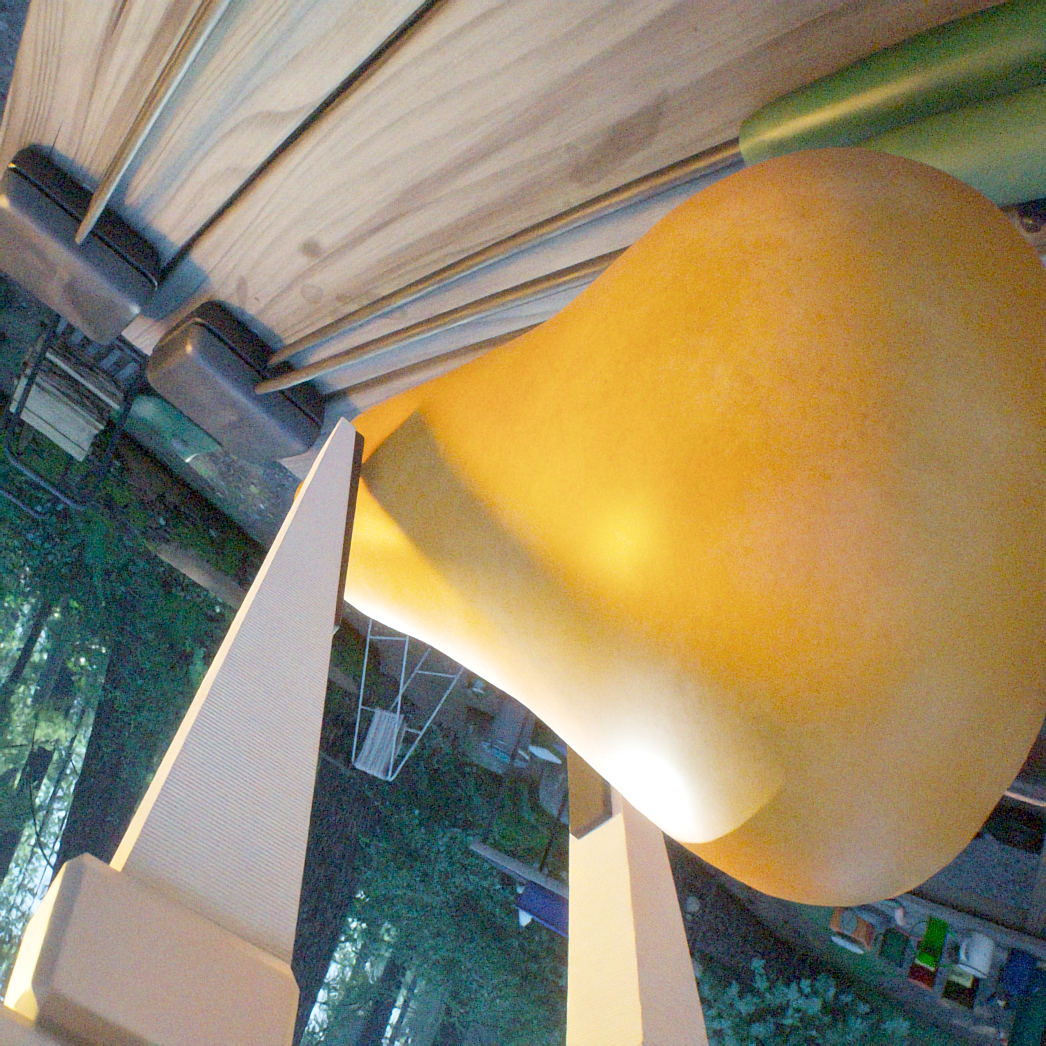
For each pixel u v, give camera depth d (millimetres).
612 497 70
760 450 57
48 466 4116
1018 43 148
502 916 8005
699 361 62
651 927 100
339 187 426
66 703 16443
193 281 615
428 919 8138
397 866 8240
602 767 87
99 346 2784
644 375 67
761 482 57
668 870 107
